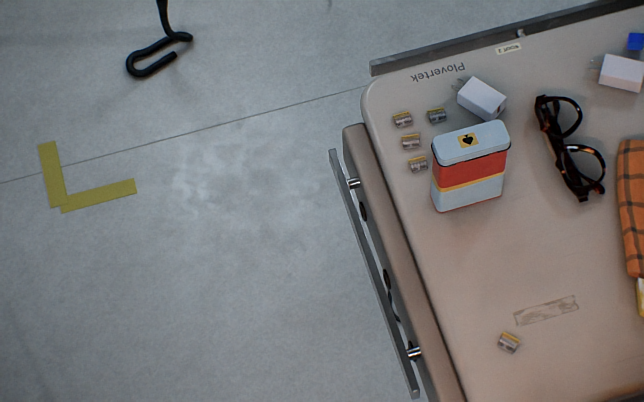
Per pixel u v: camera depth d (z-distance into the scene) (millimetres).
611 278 1566
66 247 2532
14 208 2580
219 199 2575
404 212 1624
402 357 1545
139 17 2811
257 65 2737
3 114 2695
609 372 1505
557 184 1634
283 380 2378
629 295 1554
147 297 2472
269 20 2795
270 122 2663
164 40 2759
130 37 2785
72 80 2733
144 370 2397
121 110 2690
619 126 1675
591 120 1681
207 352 2411
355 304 2450
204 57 2752
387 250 1620
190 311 2454
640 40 1718
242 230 2538
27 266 2514
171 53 2740
